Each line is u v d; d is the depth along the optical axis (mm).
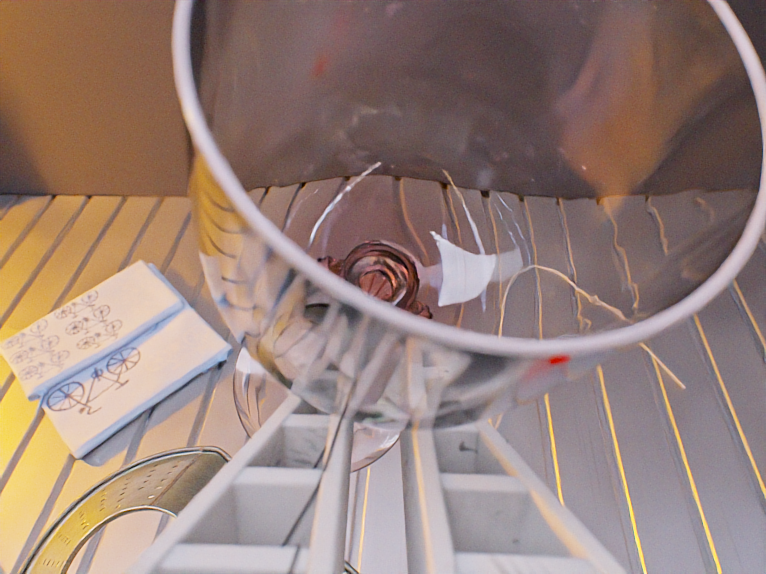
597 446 500
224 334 617
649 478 478
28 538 479
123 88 673
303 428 87
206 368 577
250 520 75
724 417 513
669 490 470
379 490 486
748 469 488
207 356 582
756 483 476
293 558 60
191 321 617
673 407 522
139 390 560
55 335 614
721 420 510
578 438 507
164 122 704
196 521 65
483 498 73
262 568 59
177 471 247
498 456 81
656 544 442
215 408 553
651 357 564
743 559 432
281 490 73
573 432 511
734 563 430
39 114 714
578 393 538
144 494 220
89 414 546
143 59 642
